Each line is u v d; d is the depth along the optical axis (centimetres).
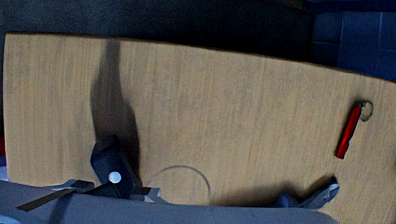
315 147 31.6
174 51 24.8
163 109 25.8
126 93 24.5
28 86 22.0
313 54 123.5
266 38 119.6
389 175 37.7
